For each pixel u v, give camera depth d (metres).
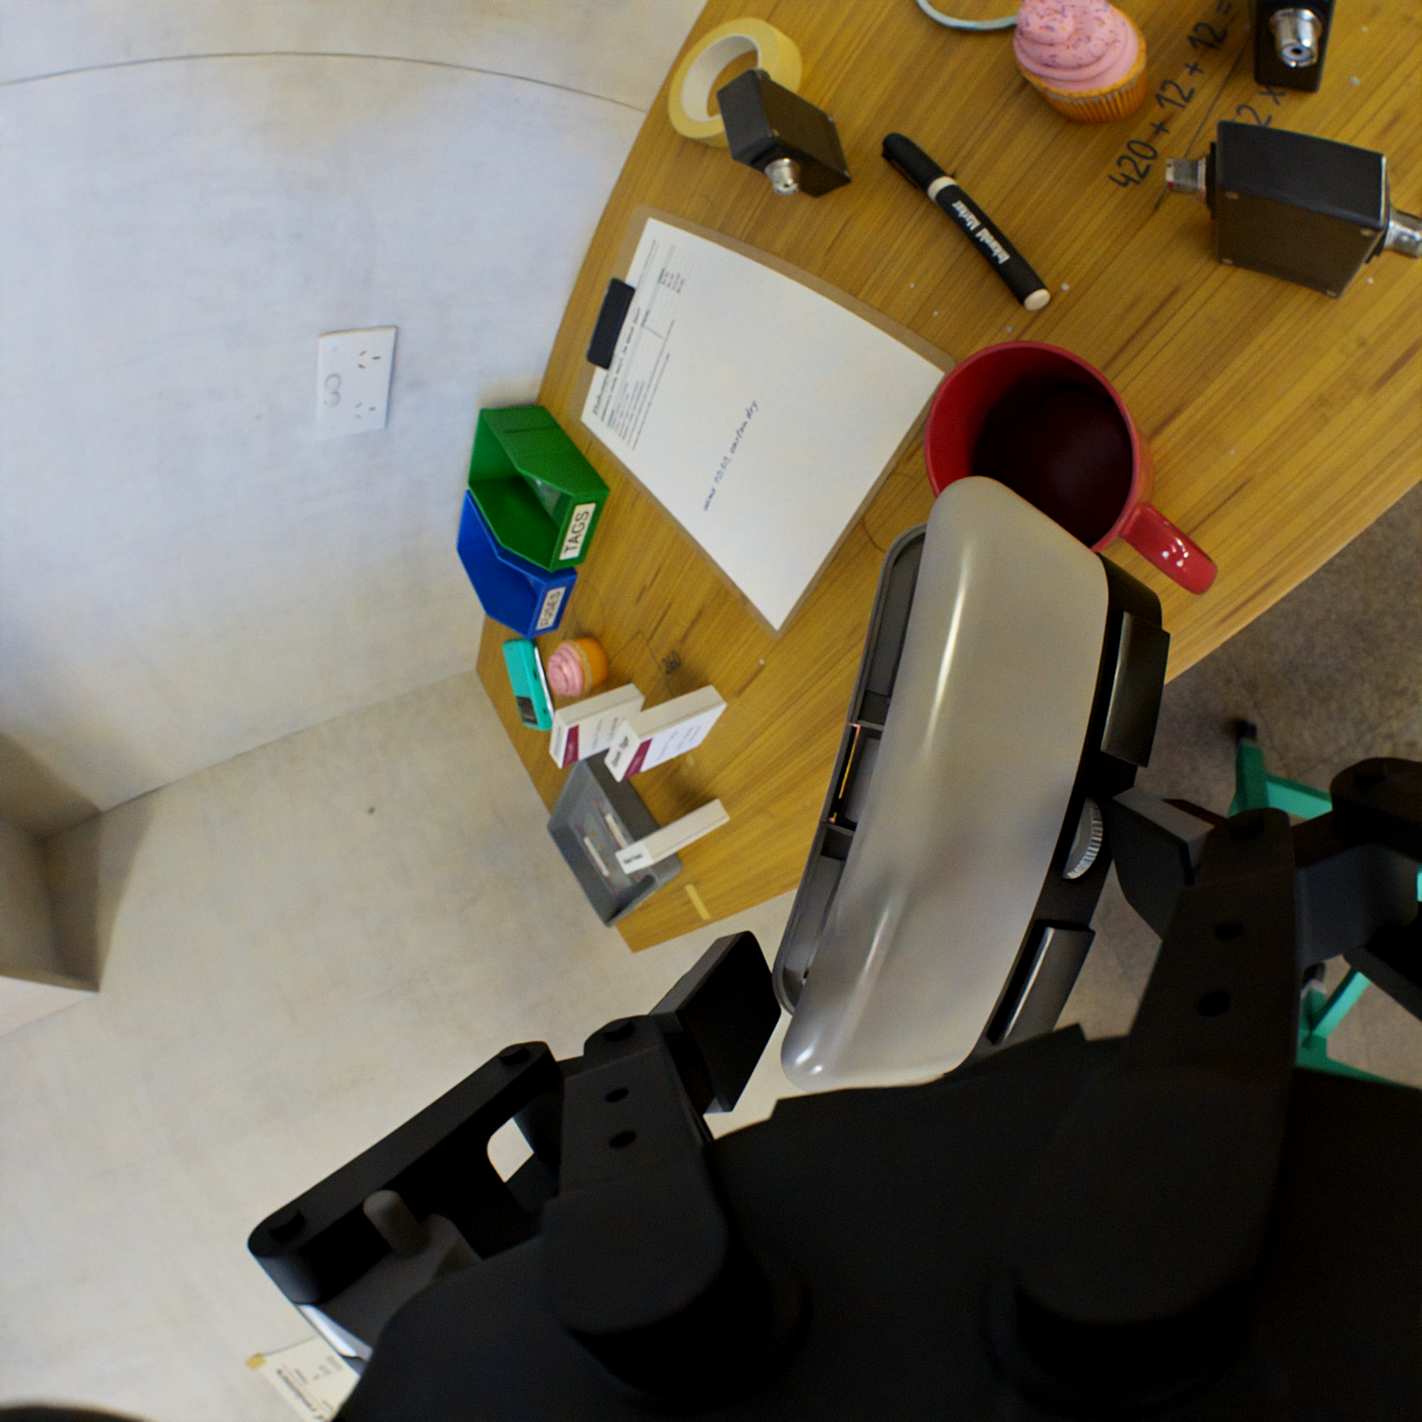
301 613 0.582
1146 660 0.085
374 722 0.841
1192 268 0.119
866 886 0.077
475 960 0.737
